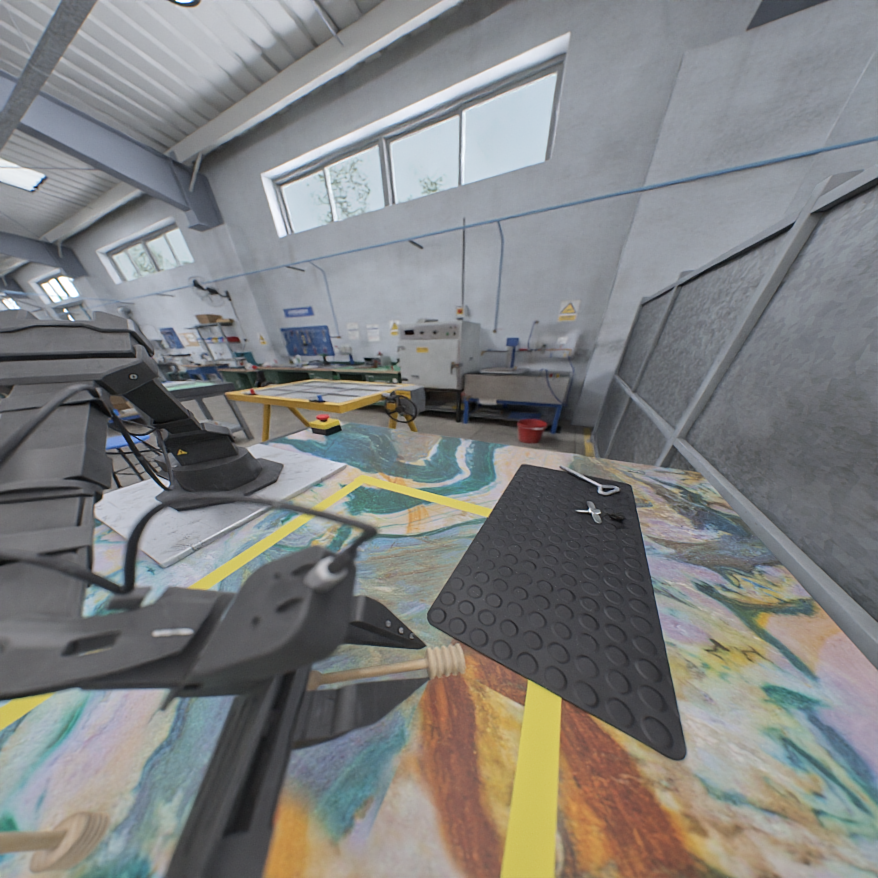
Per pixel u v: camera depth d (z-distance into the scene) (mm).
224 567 350
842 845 151
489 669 235
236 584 325
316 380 1959
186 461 482
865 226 411
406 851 152
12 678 92
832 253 457
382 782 176
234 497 91
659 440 977
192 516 439
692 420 764
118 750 193
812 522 374
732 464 564
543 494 494
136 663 108
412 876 145
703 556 350
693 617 274
